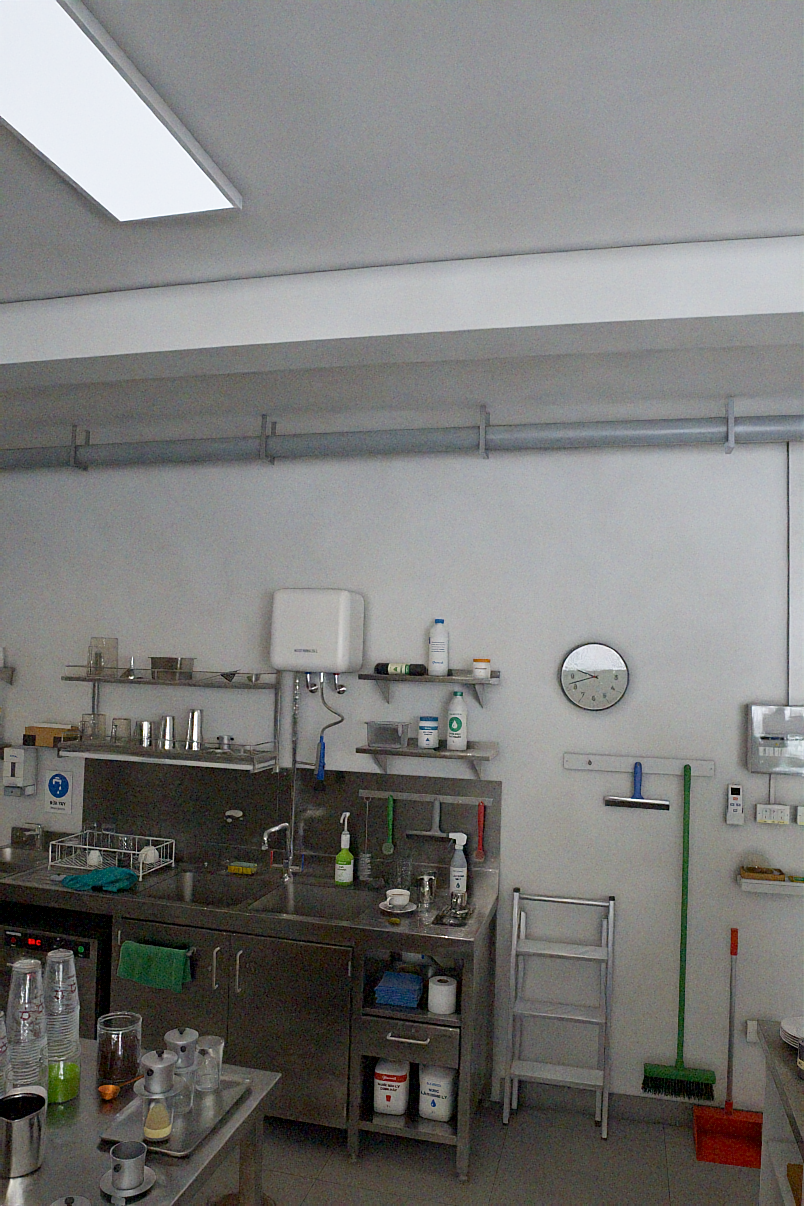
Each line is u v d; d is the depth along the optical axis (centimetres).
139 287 225.6
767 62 131.5
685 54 130.9
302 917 312.3
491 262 202.6
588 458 355.4
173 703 394.7
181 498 401.0
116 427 370.7
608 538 351.2
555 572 355.6
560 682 348.1
